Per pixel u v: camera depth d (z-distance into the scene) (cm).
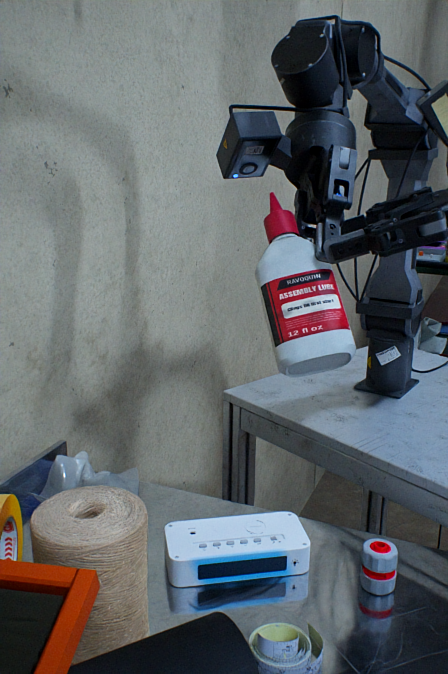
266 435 107.5
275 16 174.1
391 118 97.2
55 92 98.5
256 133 68.3
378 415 104.7
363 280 319.8
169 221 135.0
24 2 90.8
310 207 67.9
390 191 107.8
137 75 117.9
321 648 68.3
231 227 164.5
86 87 105.1
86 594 41.1
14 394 98.2
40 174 97.5
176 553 77.3
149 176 125.7
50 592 42.4
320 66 68.7
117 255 118.8
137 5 115.4
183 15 130.3
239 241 170.4
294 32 71.0
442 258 314.8
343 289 283.8
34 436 103.7
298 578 79.0
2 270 92.7
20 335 97.7
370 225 61.4
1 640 40.2
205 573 77.1
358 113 268.9
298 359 61.5
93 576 42.0
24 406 100.6
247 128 68.2
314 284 63.9
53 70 97.6
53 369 105.9
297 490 254.4
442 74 481.4
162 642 54.9
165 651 53.9
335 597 76.1
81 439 115.6
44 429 105.7
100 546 57.3
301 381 117.7
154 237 130.2
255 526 82.9
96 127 108.6
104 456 123.2
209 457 169.8
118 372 124.0
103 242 114.3
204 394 161.9
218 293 162.2
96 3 105.0
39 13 93.6
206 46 140.7
